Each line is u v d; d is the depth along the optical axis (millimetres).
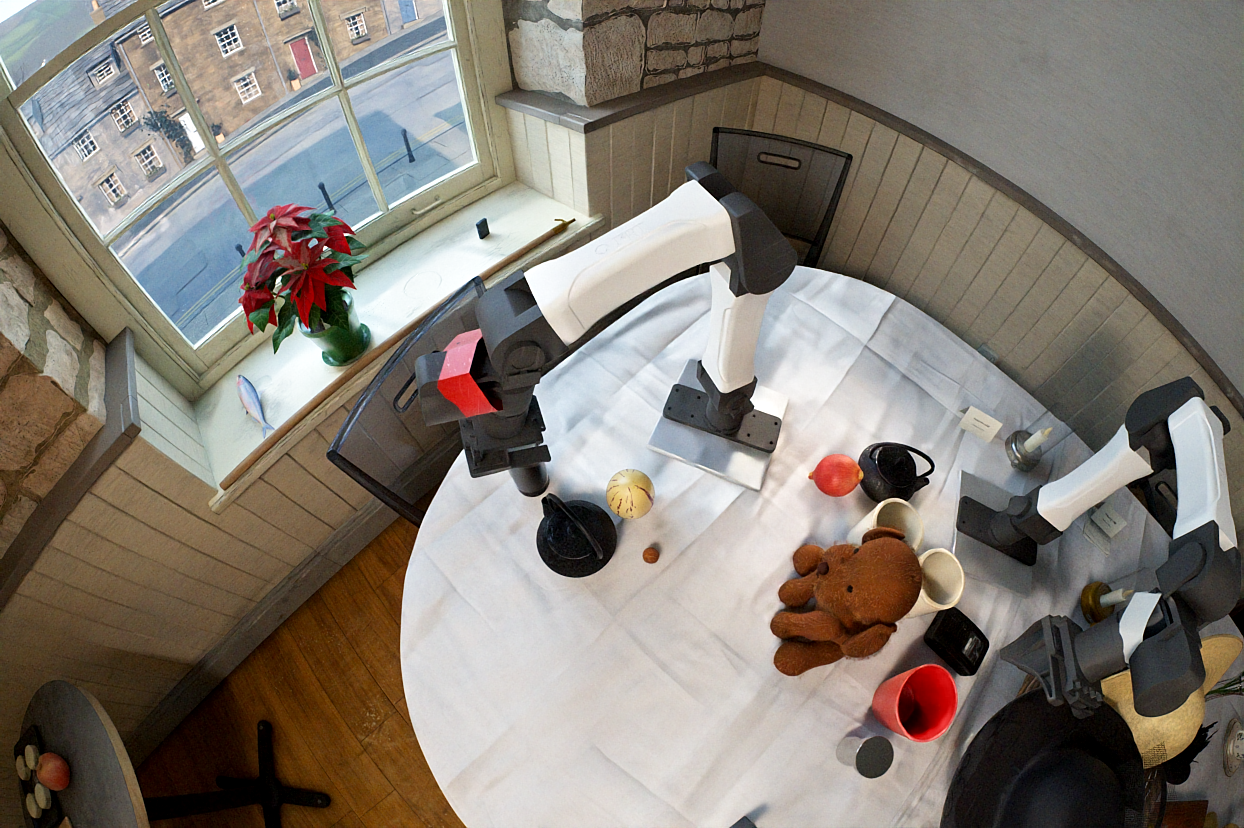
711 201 366
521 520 704
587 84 1014
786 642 579
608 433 783
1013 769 351
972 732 508
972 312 1413
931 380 853
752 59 1370
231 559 967
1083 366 1143
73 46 264
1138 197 718
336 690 1162
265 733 1022
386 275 1193
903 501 612
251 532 988
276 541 1083
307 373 1016
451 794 490
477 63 1026
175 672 929
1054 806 265
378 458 1254
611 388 830
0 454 355
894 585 416
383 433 1212
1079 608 589
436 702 557
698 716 559
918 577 423
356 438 1138
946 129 1096
